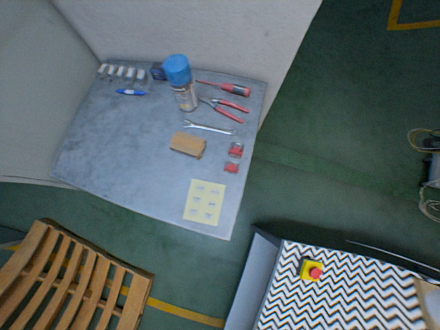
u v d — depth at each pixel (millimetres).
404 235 1202
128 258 1244
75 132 563
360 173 1334
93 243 1273
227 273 1206
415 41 1637
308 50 1652
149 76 601
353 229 1232
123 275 1113
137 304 1061
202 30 435
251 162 1388
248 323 917
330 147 1396
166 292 1180
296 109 1483
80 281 1101
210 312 1135
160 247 1262
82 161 536
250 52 474
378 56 1620
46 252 1155
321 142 1408
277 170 1367
